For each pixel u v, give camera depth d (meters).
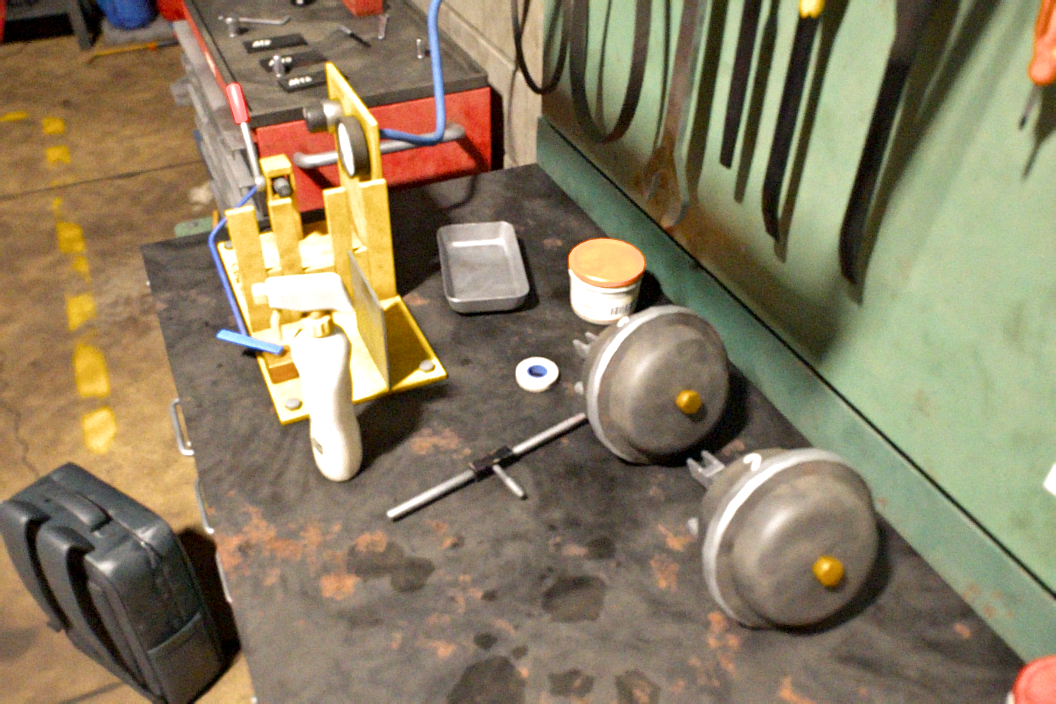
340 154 1.300
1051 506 0.805
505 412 1.173
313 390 0.985
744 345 1.215
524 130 1.768
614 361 1.027
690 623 0.935
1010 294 0.787
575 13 1.229
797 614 0.870
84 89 3.987
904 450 0.959
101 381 2.524
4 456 2.302
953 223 0.823
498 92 1.831
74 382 2.519
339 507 1.047
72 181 3.369
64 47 4.346
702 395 1.046
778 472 0.860
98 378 2.533
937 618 0.944
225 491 1.064
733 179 1.110
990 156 0.769
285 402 1.167
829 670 0.897
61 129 3.690
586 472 1.094
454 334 1.295
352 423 1.051
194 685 1.765
